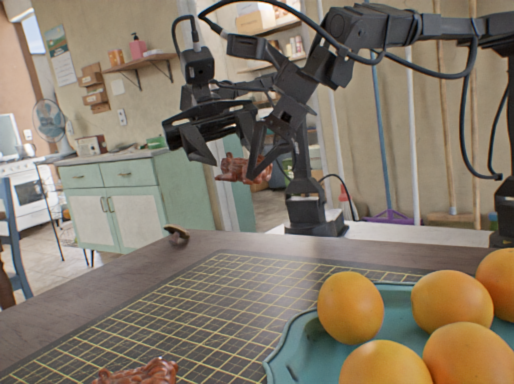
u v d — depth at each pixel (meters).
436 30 0.560
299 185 1.053
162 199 2.604
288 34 4.617
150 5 2.779
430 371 0.303
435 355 0.304
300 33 4.530
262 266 0.666
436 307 0.380
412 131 1.897
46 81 5.659
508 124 0.806
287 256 0.689
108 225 3.029
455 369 0.288
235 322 0.510
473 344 0.293
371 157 2.142
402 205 2.113
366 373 0.287
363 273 0.579
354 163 2.206
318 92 2.222
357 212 2.272
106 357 0.486
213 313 0.543
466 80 0.600
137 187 2.705
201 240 0.870
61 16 3.391
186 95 0.747
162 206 2.604
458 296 0.376
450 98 1.857
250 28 4.560
